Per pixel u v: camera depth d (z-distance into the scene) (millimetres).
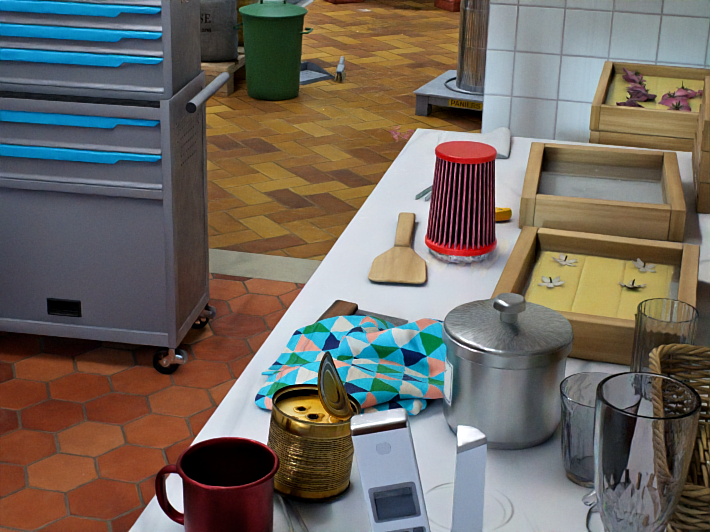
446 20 8012
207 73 6109
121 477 2937
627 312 1564
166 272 3307
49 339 3606
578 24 3541
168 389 3343
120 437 3107
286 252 4272
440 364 1424
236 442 1157
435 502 1213
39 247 3354
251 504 1097
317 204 4726
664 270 1694
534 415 1291
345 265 1764
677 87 3328
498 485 1244
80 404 3256
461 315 1328
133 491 2883
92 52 3189
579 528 1178
